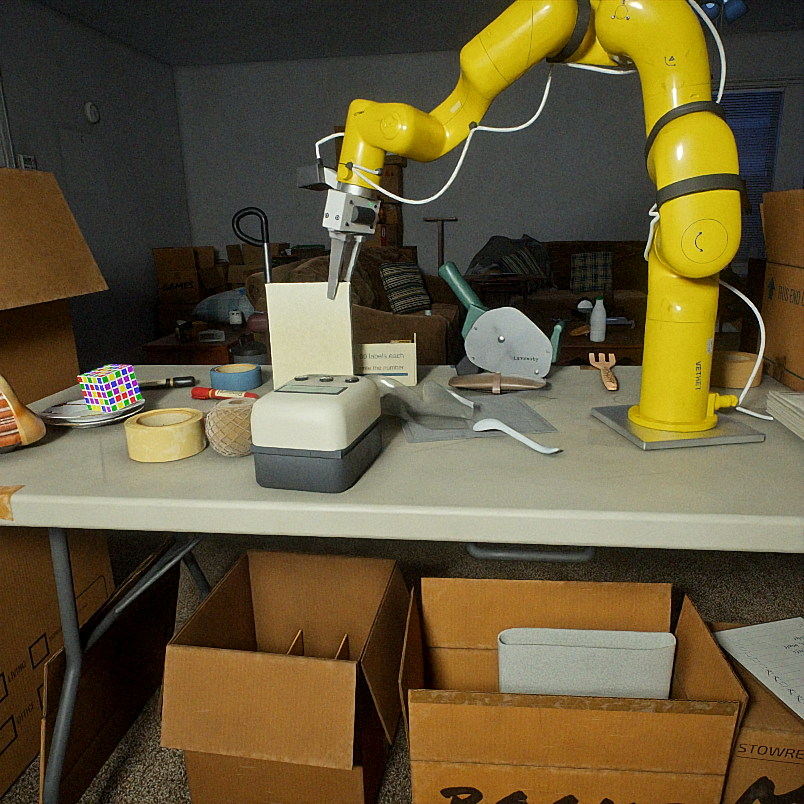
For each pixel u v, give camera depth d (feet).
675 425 3.077
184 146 20.051
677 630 4.222
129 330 17.241
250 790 3.907
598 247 18.304
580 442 3.101
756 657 4.006
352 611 4.742
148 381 4.299
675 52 2.714
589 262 17.643
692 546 2.355
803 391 3.747
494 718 3.376
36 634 4.460
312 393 2.647
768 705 3.638
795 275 3.872
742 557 6.844
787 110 17.801
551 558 2.533
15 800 4.145
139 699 4.787
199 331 10.696
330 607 4.766
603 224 19.187
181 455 3.010
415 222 19.822
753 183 18.464
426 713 3.403
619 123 18.418
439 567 6.784
